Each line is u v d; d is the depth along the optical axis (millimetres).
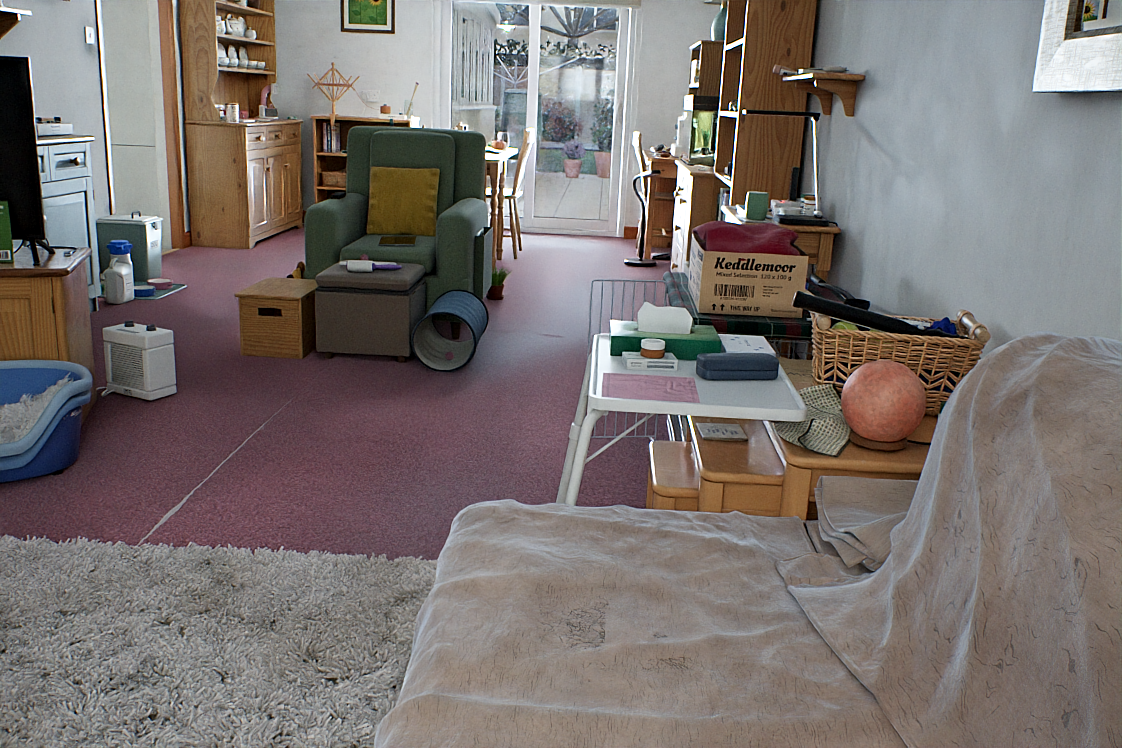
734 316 2821
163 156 6744
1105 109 1738
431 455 3190
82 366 3049
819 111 4105
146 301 5218
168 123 6686
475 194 5151
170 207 6833
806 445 1896
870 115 3301
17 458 2775
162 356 3601
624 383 1936
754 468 1943
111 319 4794
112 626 2059
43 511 2648
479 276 4727
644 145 8248
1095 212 1755
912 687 1129
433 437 3358
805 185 4311
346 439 3300
